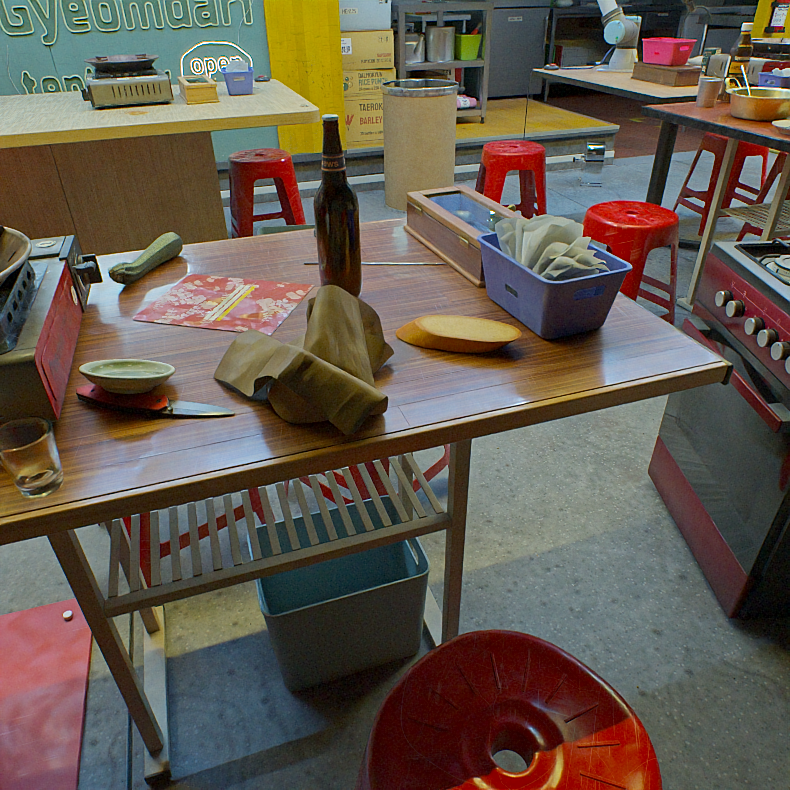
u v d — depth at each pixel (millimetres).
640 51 7283
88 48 3146
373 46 3657
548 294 723
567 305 738
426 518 995
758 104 1883
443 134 3356
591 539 1481
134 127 2003
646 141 5066
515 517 1546
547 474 1678
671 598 1336
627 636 1261
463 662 719
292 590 1301
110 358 753
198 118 2054
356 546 954
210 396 679
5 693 1166
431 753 634
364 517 997
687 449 1421
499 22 5898
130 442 613
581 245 773
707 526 1341
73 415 654
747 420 1181
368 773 625
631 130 5441
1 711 1137
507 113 4769
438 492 1627
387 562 1349
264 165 2764
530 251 766
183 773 1054
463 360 735
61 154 2238
